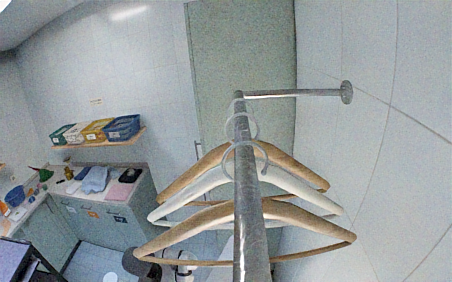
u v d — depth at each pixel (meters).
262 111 0.896
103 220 1.540
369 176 0.325
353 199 0.388
